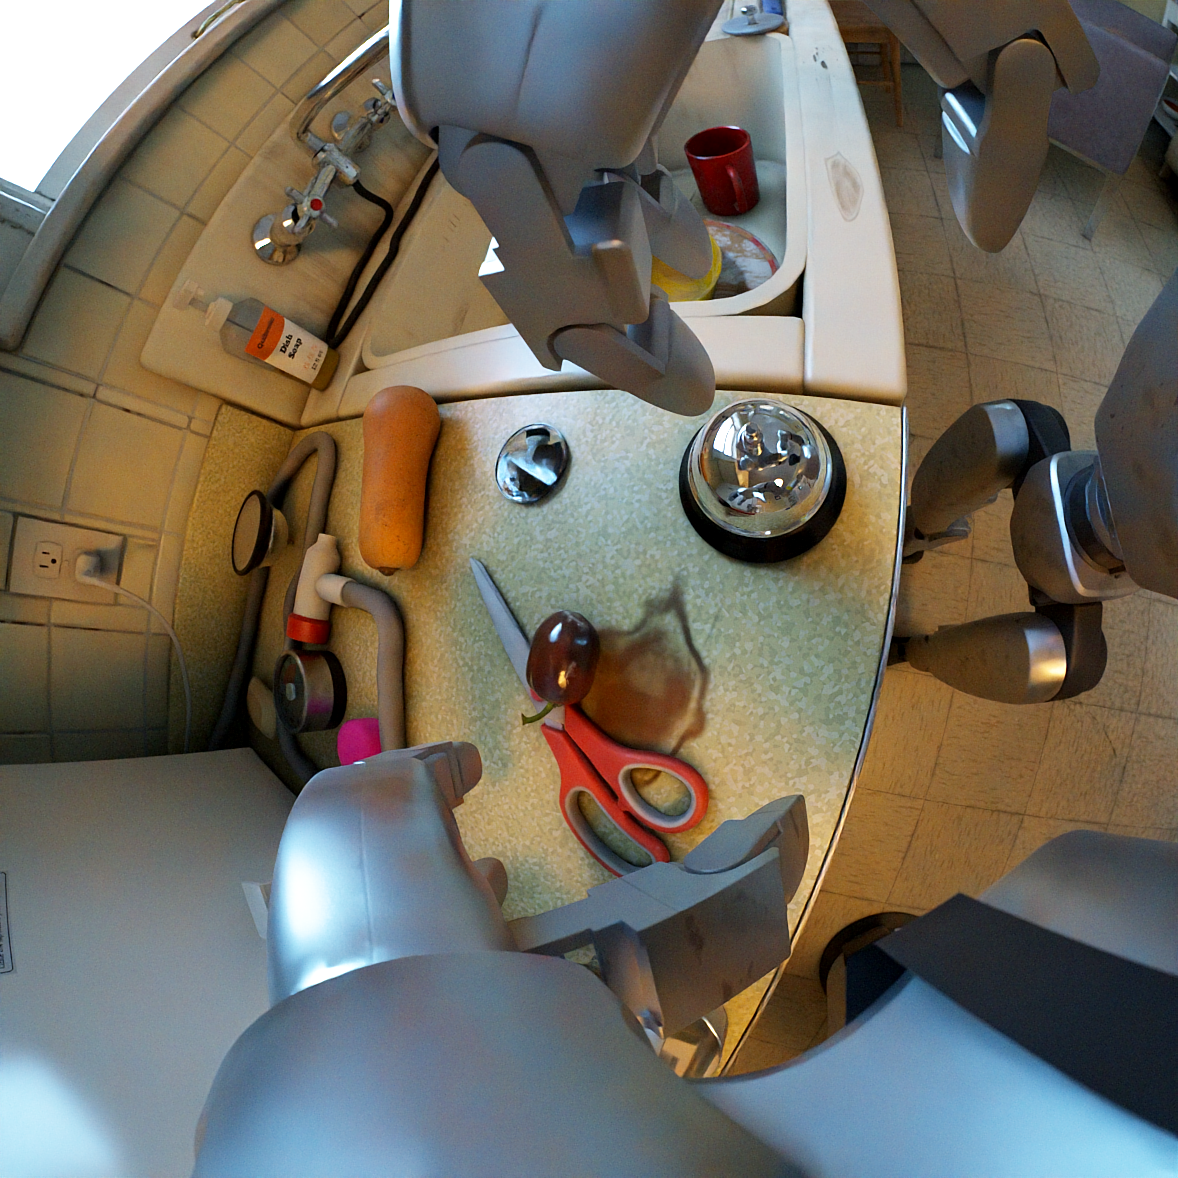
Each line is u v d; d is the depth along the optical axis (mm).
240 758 338
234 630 388
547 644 205
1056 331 734
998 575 811
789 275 201
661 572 220
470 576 271
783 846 87
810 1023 812
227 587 375
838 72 190
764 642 196
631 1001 57
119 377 229
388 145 367
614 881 77
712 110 350
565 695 204
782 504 166
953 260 876
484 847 246
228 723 362
